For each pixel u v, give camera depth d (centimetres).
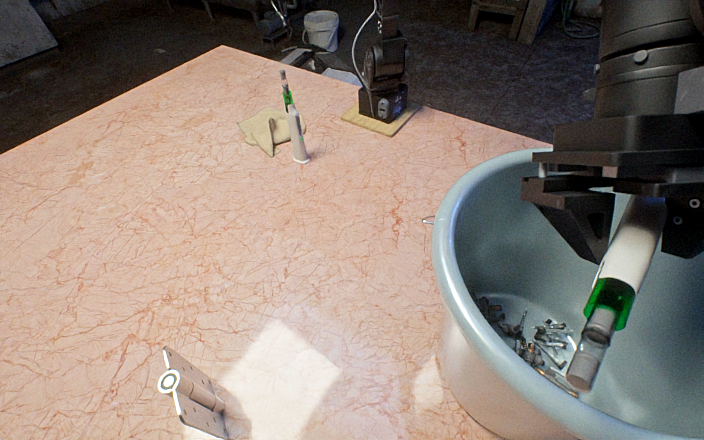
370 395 45.4
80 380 48.6
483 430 42.2
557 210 20.8
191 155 82.0
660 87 17.4
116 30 367.5
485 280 51.3
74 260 62.8
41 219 70.2
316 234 64.0
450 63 279.4
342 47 310.2
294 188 72.6
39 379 49.0
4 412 46.3
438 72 270.4
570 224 20.5
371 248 61.3
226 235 65.0
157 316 54.6
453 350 35.9
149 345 51.5
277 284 57.3
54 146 87.3
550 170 22.6
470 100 241.2
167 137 87.5
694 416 27.0
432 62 282.1
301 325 52.4
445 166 74.8
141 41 343.5
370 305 54.0
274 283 57.5
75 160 83.0
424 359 48.1
